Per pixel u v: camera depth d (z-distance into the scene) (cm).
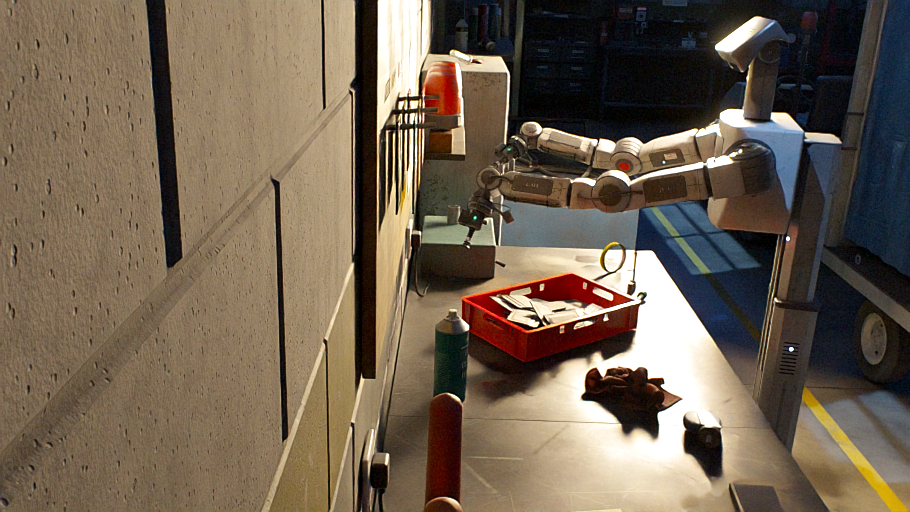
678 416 169.5
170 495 34.5
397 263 148.5
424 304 221.0
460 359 167.6
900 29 359.0
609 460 153.3
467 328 167.4
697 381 184.5
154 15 31.6
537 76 1041.1
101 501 27.4
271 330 53.5
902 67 357.5
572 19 1071.2
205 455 39.4
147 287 31.2
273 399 55.0
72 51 24.4
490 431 161.5
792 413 234.4
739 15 1068.4
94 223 26.4
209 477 40.2
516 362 190.3
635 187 208.2
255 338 49.0
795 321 226.1
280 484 58.2
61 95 23.8
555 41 1060.4
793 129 206.8
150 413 31.8
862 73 384.4
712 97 1086.4
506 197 219.0
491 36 546.9
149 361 31.5
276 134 52.8
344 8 82.5
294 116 58.6
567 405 172.2
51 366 23.8
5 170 21.0
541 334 190.5
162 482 33.4
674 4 1063.7
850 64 1041.8
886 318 376.1
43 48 22.7
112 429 28.2
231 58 41.5
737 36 216.0
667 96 1101.4
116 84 27.7
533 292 217.9
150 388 31.7
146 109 30.5
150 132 31.0
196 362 37.4
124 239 28.8
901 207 353.8
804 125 560.6
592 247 363.5
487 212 217.8
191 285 36.4
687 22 1055.0
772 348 231.0
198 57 36.1
